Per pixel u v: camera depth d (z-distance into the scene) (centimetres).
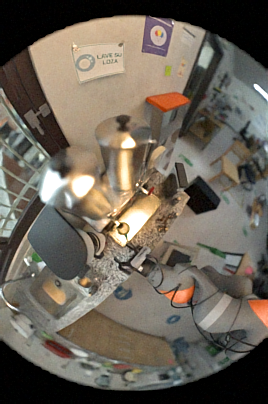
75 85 15.3
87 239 33.3
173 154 187.0
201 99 97.3
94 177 19.1
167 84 38.1
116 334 69.9
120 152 24.1
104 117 35.8
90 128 35.4
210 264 63.9
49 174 17.6
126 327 97.7
